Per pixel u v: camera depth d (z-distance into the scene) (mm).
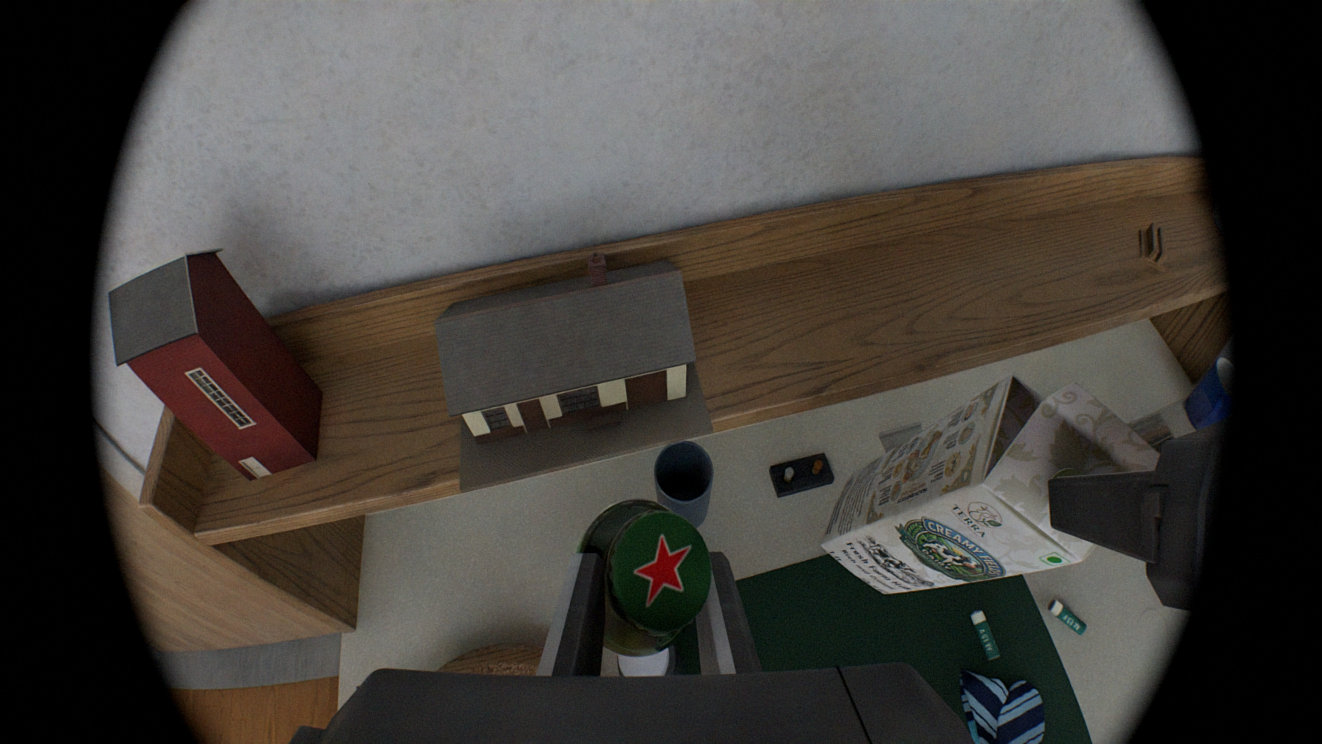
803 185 468
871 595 587
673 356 366
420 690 74
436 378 432
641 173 421
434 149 364
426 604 596
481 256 443
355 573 602
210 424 326
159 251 352
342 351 445
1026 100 448
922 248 504
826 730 68
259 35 276
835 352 436
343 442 399
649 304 365
